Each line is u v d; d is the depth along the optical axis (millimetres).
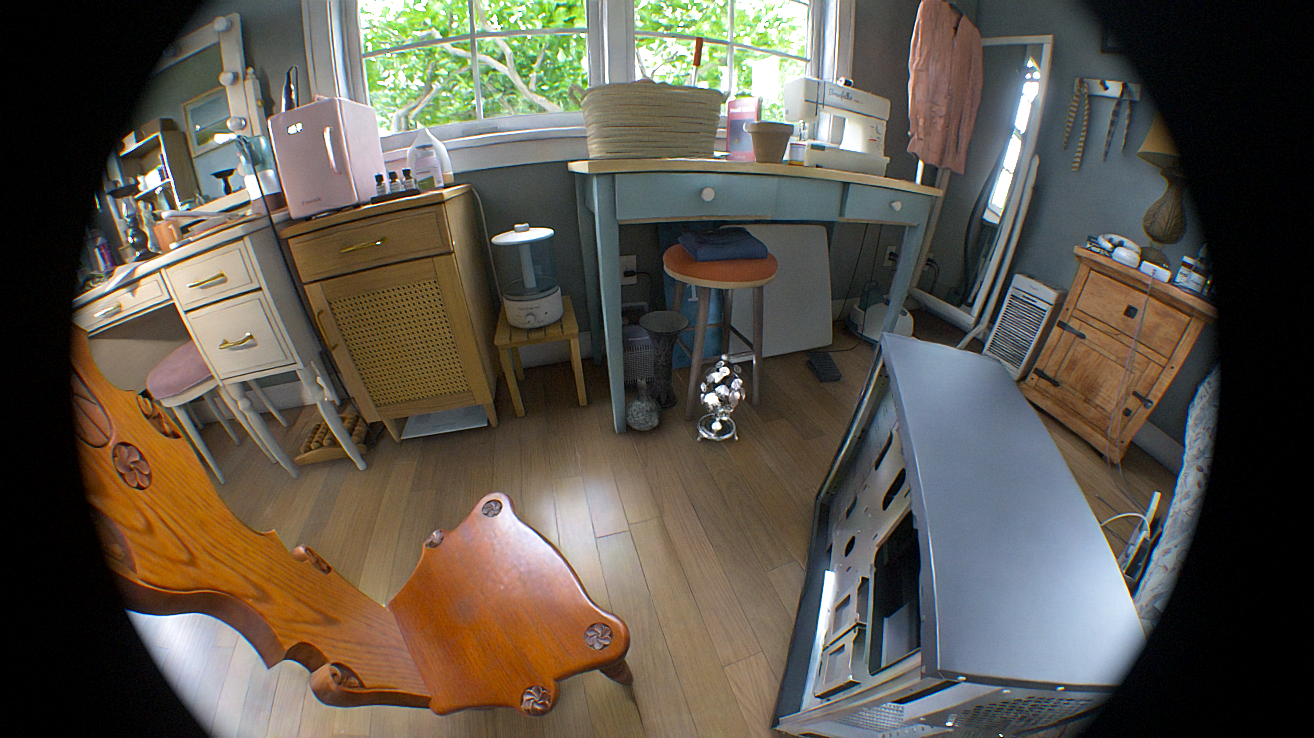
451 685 308
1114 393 706
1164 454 635
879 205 865
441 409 935
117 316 394
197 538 134
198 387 616
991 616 166
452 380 907
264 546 209
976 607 175
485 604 406
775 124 694
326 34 589
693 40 982
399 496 822
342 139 548
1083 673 104
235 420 1013
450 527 757
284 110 544
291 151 512
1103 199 786
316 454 880
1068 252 1005
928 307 1863
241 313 553
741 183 738
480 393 946
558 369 1364
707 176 711
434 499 825
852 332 1612
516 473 917
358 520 740
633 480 902
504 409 1154
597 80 985
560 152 1007
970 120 958
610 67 917
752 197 763
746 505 822
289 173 533
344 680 189
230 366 593
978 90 889
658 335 987
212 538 150
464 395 934
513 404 1178
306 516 722
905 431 358
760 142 742
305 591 228
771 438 1020
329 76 660
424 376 876
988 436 324
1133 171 626
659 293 1392
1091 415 795
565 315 1076
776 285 1355
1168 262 520
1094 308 754
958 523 239
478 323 928
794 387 1236
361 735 344
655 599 631
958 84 870
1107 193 762
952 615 176
